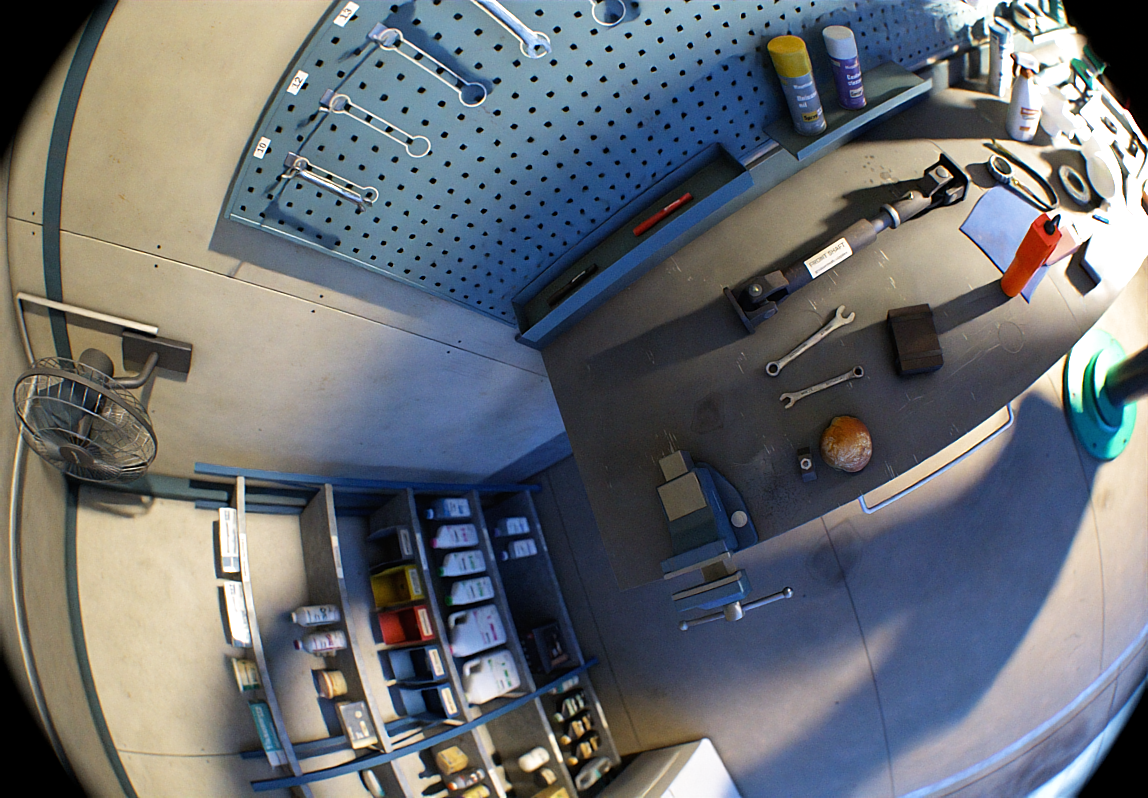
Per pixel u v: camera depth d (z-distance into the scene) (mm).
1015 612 698
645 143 584
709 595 578
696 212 632
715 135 592
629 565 838
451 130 466
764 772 1146
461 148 525
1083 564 494
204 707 645
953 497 1006
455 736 1151
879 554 1154
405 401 1138
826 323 665
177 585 825
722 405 775
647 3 342
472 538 1697
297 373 839
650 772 1204
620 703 1659
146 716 400
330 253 570
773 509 678
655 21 372
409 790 783
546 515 2137
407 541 1417
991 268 443
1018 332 406
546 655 1640
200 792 364
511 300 857
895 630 1033
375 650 1382
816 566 1298
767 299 726
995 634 733
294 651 1097
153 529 830
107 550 603
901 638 1007
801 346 685
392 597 1434
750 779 1169
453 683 1189
